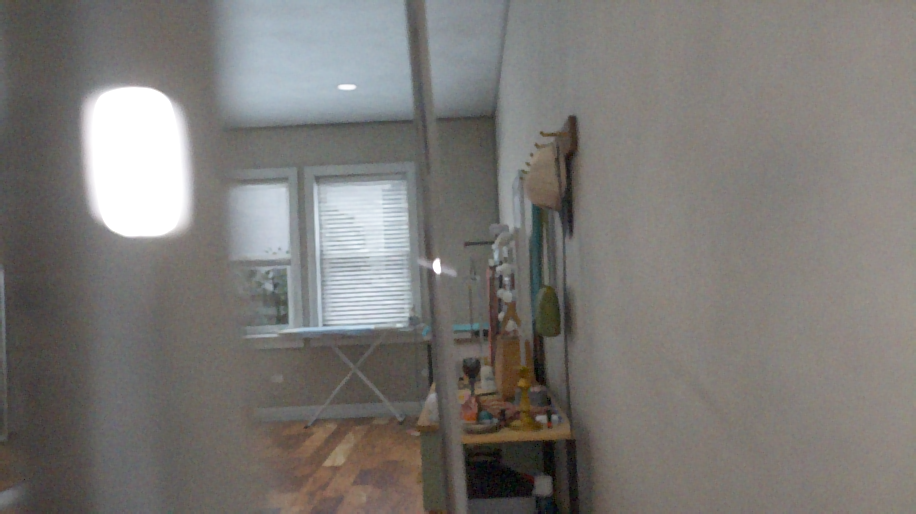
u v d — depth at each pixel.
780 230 0.665
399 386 7.292
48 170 0.069
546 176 2.009
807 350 0.622
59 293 0.069
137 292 0.070
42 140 0.069
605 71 1.457
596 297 1.686
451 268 7.322
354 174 7.406
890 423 0.501
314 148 7.375
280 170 7.358
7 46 0.070
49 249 0.069
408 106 6.788
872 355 0.520
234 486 0.075
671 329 1.052
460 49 5.154
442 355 0.855
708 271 0.874
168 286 0.071
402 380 7.293
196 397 0.072
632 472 1.370
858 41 0.520
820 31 0.574
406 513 4.228
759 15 0.691
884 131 0.492
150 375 0.070
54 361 0.069
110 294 0.069
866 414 0.532
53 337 0.069
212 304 0.075
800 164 0.619
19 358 0.070
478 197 7.341
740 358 0.781
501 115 5.860
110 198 0.070
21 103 0.070
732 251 0.791
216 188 0.076
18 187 0.070
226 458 0.074
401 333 7.279
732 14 0.759
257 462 0.079
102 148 0.070
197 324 0.073
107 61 0.070
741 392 0.783
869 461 0.530
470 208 7.338
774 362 0.692
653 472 1.202
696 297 0.926
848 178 0.542
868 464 0.532
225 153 0.078
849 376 0.553
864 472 0.538
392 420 7.039
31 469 0.069
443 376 0.855
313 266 7.325
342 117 7.121
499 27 4.732
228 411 0.075
